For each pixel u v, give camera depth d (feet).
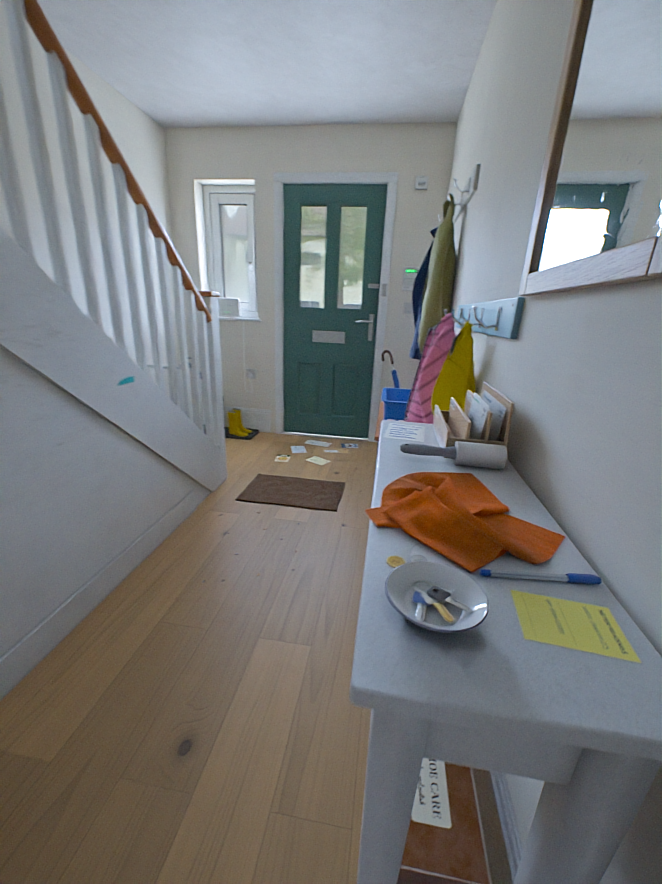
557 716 1.028
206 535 6.383
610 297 1.832
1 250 3.256
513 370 3.165
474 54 6.438
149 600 4.931
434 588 1.416
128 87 7.883
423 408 5.554
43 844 2.683
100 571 4.834
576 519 1.958
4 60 5.772
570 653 1.225
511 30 4.308
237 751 3.297
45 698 3.664
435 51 6.407
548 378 2.458
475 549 1.720
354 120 8.826
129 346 9.097
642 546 1.460
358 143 9.103
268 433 11.752
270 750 3.315
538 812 1.445
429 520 1.877
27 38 3.338
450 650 1.216
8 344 3.388
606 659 1.209
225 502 7.489
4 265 3.292
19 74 3.363
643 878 1.308
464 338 4.212
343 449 10.657
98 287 7.989
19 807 2.872
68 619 4.354
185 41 6.433
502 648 1.232
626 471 1.595
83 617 4.582
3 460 3.472
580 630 1.316
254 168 9.608
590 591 1.512
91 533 4.632
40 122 3.523
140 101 8.409
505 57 4.482
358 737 3.447
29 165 6.298
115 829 2.776
